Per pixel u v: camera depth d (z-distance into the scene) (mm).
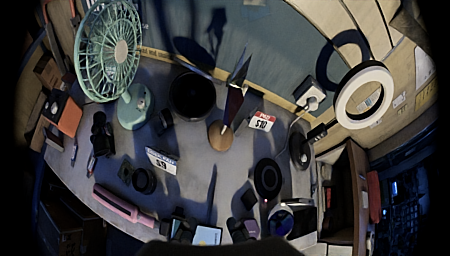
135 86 283
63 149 154
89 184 174
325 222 565
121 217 186
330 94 344
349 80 173
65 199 332
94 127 168
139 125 267
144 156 255
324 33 217
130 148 248
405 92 158
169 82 346
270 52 299
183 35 294
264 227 278
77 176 161
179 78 340
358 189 390
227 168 310
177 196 250
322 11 174
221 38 293
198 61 360
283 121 431
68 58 320
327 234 565
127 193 211
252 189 308
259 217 285
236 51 317
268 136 385
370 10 105
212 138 311
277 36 260
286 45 271
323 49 242
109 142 215
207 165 297
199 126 327
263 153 357
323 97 319
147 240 191
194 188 268
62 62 267
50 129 275
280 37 260
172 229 208
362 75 144
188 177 273
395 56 126
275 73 347
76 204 409
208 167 296
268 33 260
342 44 205
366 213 361
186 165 282
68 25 180
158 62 360
